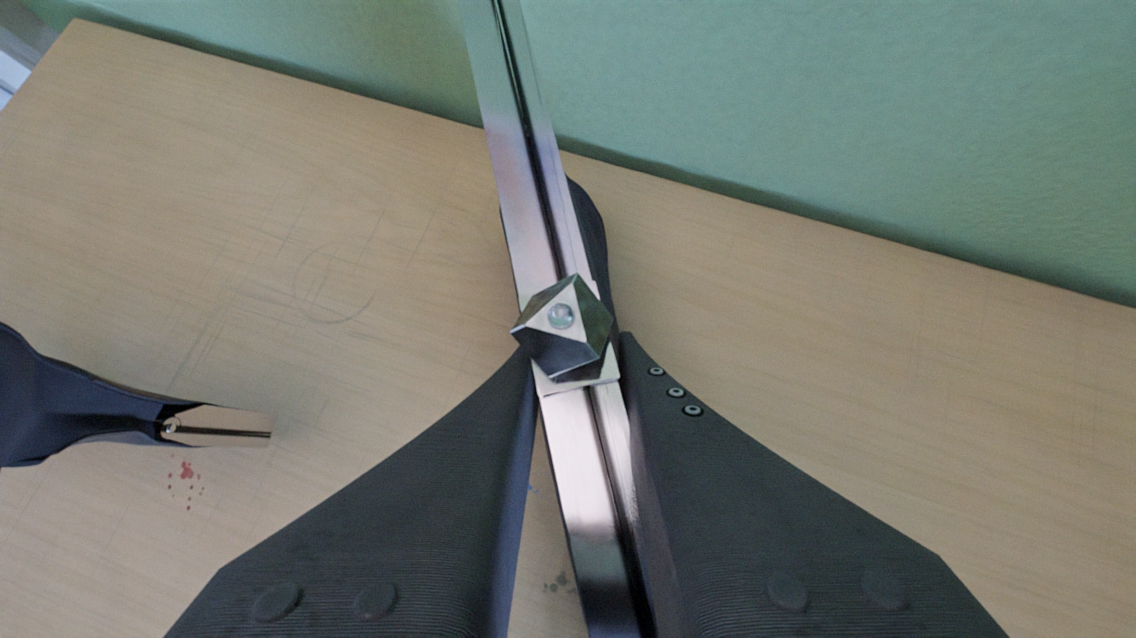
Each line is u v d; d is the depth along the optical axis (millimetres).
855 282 312
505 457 79
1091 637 252
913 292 309
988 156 249
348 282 325
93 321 323
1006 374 292
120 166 358
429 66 330
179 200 347
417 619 51
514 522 79
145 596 274
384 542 60
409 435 294
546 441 241
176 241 338
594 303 102
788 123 273
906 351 298
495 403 95
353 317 317
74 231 343
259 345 314
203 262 333
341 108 365
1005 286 308
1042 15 183
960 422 285
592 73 286
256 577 56
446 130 356
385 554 59
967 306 305
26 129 370
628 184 338
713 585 55
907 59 216
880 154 271
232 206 344
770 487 70
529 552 273
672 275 318
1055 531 267
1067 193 254
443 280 322
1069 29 184
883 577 54
